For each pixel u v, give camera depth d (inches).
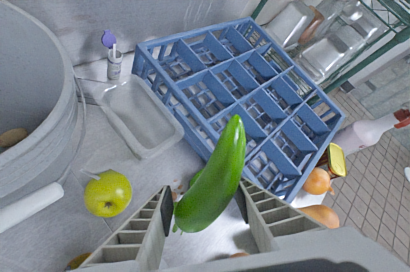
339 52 32.94
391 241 77.02
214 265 2.01
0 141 14.31
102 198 13.35
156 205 4.74
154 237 3.79
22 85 13.89
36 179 10.40
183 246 16.46
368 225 76.35
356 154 94.99
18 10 9.78
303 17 34.42
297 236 2.75
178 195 18.24
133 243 3.67
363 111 117.85
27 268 12.64
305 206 21.84
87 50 19.67
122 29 20.39
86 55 20.06
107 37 18.33
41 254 13.12
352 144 25.96
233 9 30.89
